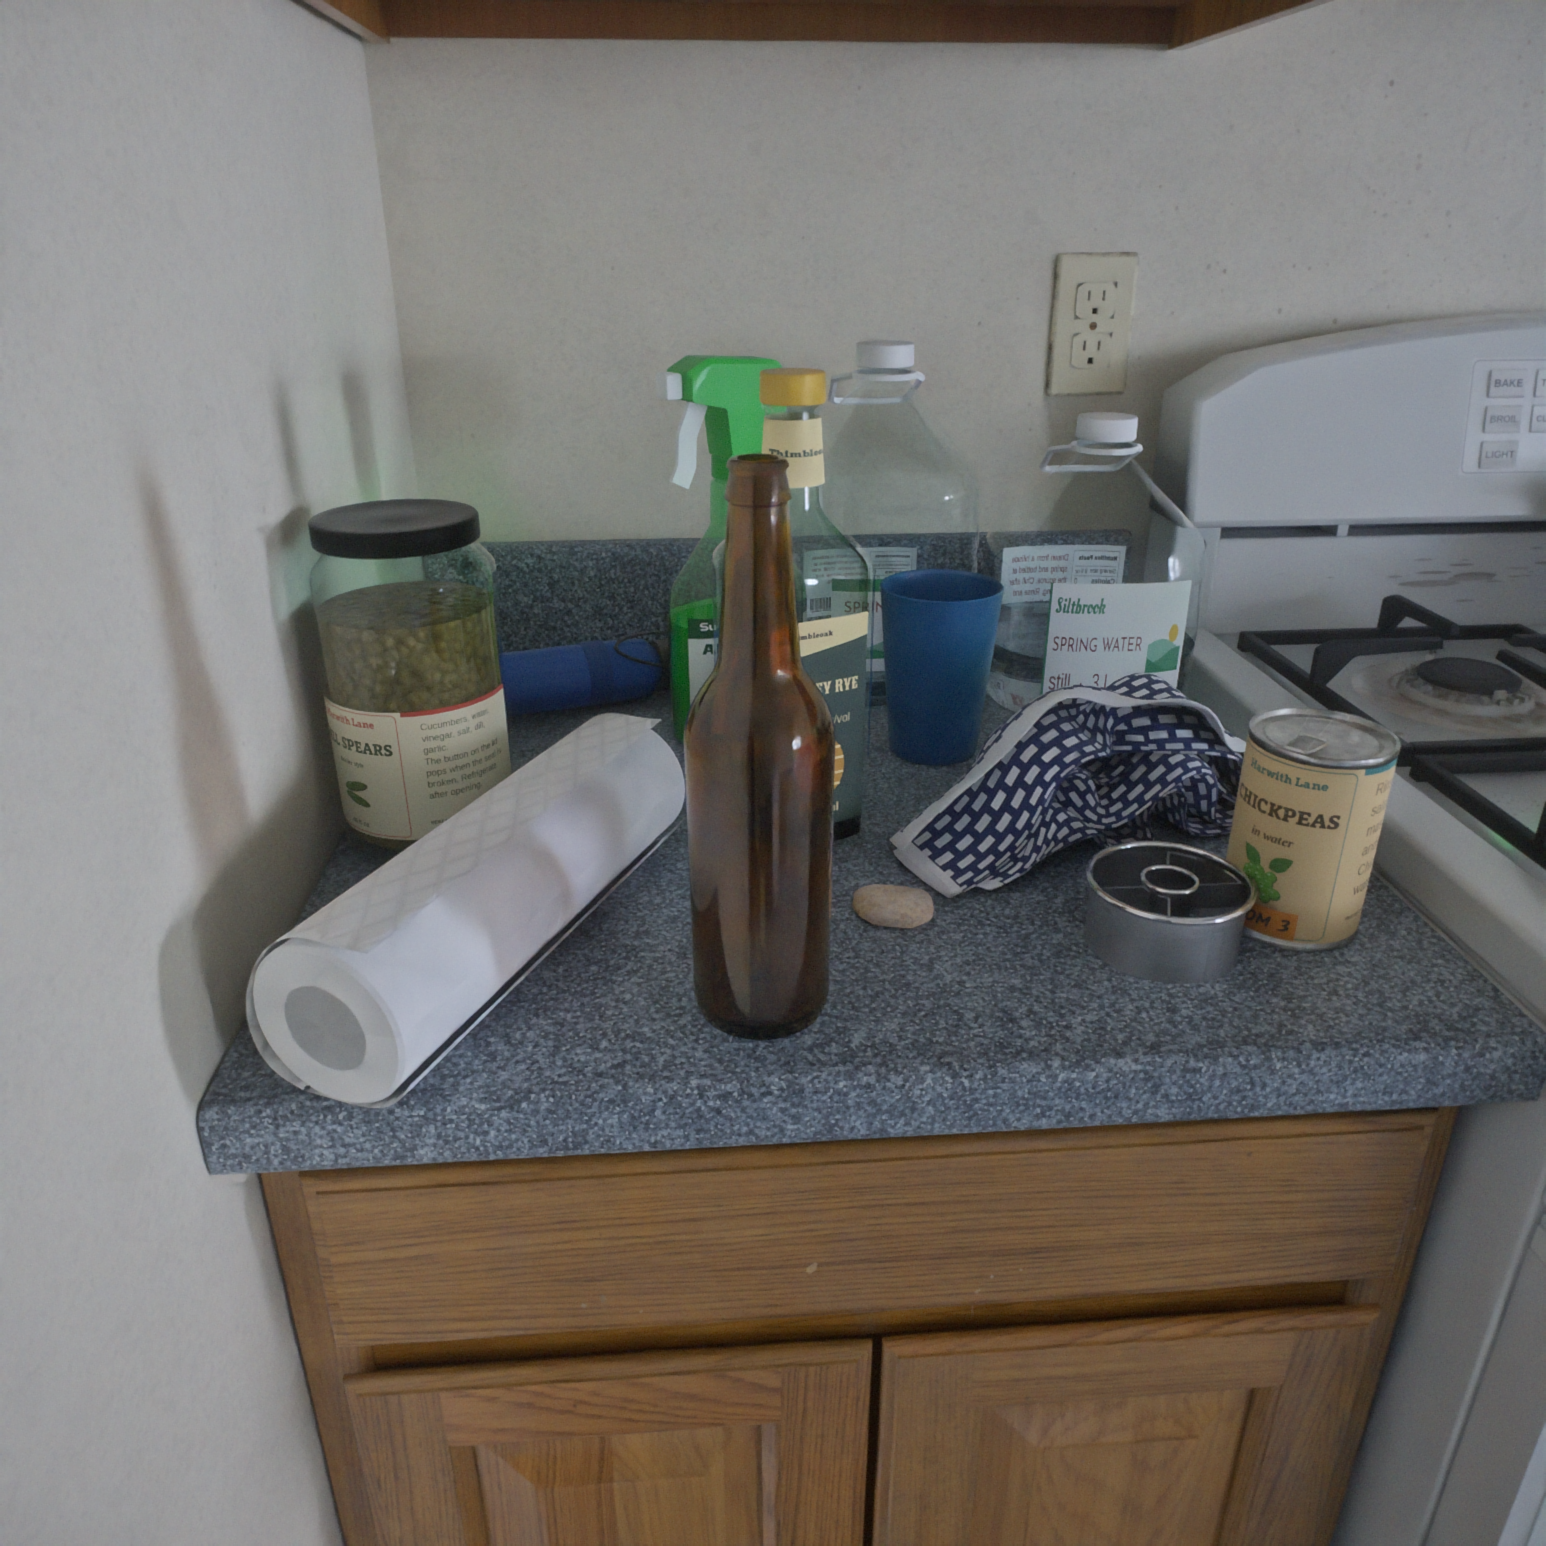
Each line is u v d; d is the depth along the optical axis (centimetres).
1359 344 97.2
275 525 67.3
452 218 96.1
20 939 40.3
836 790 73.1
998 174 97.9
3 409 40.4
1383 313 104.9
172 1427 50.4
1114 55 95.0
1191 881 64.5
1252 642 101.9
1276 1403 71.1
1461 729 88.0
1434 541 106.0
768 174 96.6
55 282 44.1
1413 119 98.6
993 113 96.0
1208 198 99.9
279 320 69.2
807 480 67.0
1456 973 63.2
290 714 68.7
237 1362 57.6
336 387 80.5
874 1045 57.7
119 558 48.4
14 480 40.9
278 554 67.6
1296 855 63.0
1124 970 63.2
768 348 102.1
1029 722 71.0
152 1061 49.7
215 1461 54.7
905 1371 67.3
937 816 74.1
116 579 48.0
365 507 71.1
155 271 52.7
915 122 95.9
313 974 50.8
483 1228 60.6
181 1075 52.5
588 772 65.8
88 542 45.9
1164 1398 71.5
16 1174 39.6
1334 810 61.5
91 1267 44.2
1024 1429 71.1
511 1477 69.4
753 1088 55.4
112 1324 45.6
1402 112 98.3
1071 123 96.8
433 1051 54.1
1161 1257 65.2
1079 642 90.9
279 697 66.9
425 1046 52.5
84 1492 43.2
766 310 100.8
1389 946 65.5
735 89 93.9
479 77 92.2
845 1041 58.0
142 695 50.0
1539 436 100.0
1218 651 100.6
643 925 67.6
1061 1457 71.6
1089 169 98.3
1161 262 101.7
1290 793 62.1
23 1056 40.2
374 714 68.4
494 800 62.6
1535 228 102.9
